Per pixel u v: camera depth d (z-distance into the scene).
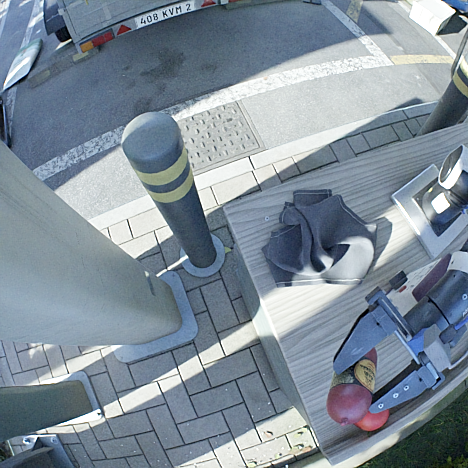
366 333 0.342
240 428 1.233
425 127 1.200
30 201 0.390
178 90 1.700
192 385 1.291
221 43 1.803
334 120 1.620
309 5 1.936
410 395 0.323
